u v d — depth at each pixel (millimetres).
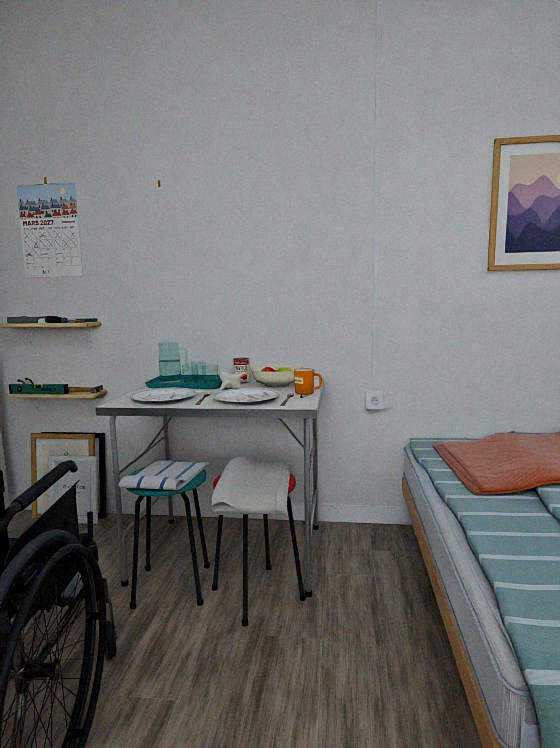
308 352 2234
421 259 2107
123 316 2316
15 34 2163
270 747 1174
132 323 2316
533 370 2125
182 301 2268
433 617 1636
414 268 2116
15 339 2404
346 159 2078
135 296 2292
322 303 2190
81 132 2198
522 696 831
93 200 2242
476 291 2100
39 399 2442
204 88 2102
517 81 1950
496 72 1954
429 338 2157
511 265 2048
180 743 1189
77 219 2261
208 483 2403
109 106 2164
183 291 2260
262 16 2026
